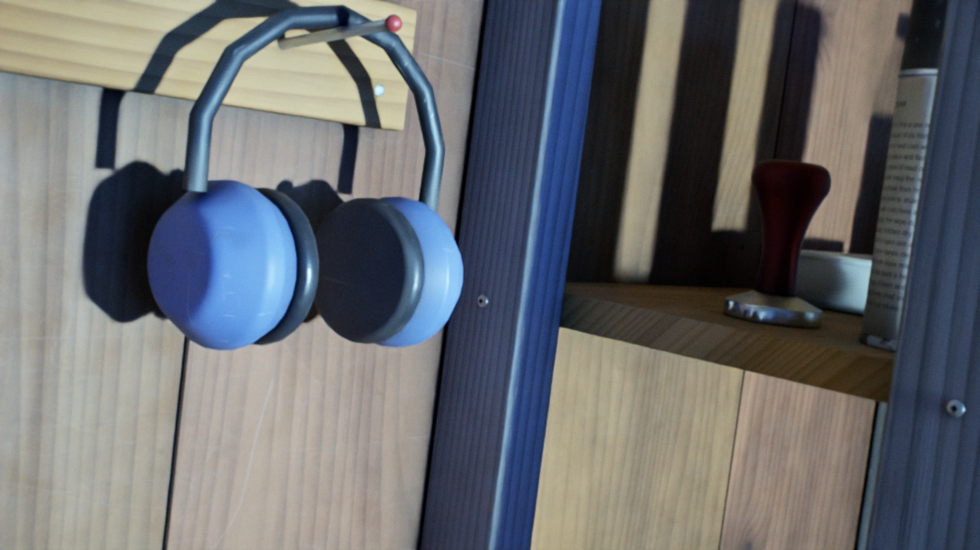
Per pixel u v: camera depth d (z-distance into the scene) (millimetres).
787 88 1017
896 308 643
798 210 717
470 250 758
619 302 732
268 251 535
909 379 555
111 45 566
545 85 718
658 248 921
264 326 546
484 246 749
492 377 741
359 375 729
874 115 1127
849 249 1129
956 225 543
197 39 597
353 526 742
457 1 742
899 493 557
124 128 599
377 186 718
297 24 575
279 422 692
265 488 691
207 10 598
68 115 578
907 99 647
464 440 756
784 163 714
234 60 553
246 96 621
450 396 766
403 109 696
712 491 1022
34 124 567
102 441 614
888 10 1118
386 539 764
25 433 585
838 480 1178
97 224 596
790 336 656
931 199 551
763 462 1074
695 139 935
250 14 616
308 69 646
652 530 968
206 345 562
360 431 736
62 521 605
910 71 645
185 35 592
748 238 1006
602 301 732
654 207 910
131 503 631
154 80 584
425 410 772
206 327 547
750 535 1076
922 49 640
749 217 1003
